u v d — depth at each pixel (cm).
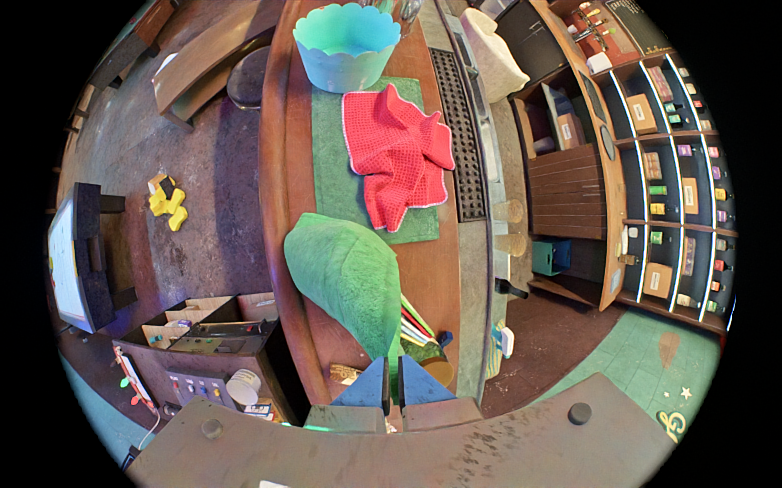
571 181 120.5
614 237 93.8
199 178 110.9
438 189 41.1
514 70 93.4
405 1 21.8
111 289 81.5
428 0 36.7
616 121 86.5
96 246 43.7
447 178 42.1
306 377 37.5
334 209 37.3
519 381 84.0
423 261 42.9
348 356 41.5
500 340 56.7
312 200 36.6
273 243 33.6
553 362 88.0
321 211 36.8
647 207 70.6
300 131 34.3
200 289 119.8
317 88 33.3
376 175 36.0
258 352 57.1
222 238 121.8
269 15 66.2
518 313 157.1
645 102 40.7
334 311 13.8
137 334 51.9
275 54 27.8
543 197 153.3
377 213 38.3
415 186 37.0
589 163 99.7
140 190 91.3
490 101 143.1
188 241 113.8
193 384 42.5
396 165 35.9
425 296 43.9
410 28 32.8
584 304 137.0
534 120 160.5
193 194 111.0
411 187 37.1
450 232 43.6
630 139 70.1
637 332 69.8
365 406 5.3
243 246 126.7
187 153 104.1
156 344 61.5
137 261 96.8
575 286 149.8
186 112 85.4
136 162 84.1
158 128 87.8
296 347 36.4
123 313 89.4
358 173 35.9
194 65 59.6
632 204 95.6
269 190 32.4
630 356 57.3
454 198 43.0
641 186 82.1
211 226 118.4
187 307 107.2
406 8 24.0
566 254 176.2
